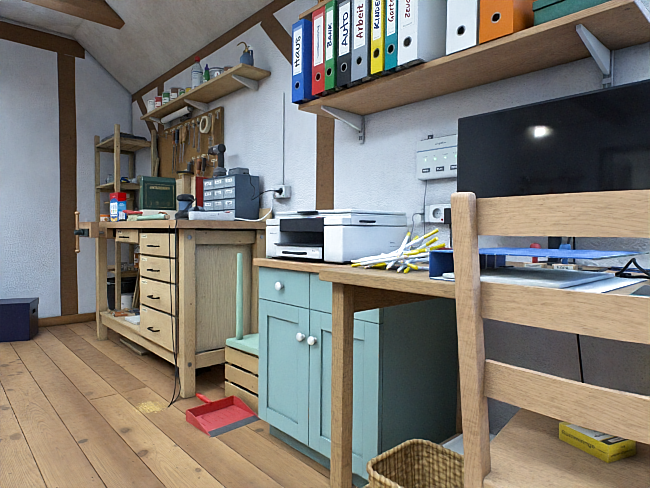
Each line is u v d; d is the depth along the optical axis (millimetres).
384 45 1427
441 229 1631
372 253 1525
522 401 604
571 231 520
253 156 2575
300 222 1581
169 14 2912
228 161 2792
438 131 1634
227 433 1778
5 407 2016
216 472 1491
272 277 1655
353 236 1458
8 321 3175
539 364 1374
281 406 1639
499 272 870
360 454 1337
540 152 1199
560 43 1165
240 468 1517
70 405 2046
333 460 1064
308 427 1511
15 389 2243
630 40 1143
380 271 997
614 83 1212
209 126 2856
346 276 979
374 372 1278
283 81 2345
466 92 1546
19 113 3532
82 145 3844
